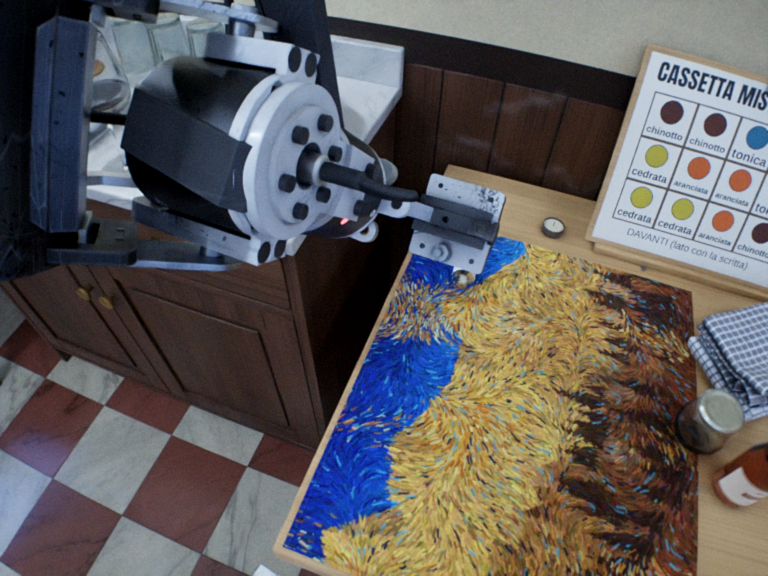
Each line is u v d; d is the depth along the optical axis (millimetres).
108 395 1431
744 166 688
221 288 794
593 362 675
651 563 507
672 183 732
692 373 667
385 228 1108
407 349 678
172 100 143
